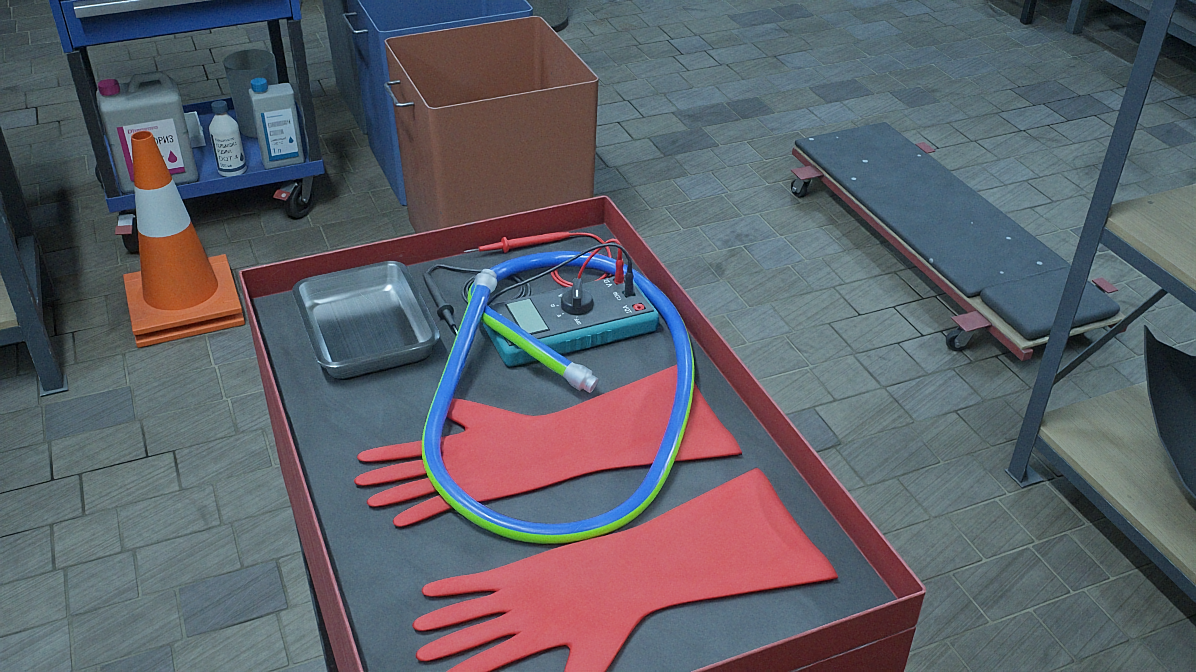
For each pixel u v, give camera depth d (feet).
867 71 12.624
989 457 7.854
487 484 3.579
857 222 10.190
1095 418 7.432
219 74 12.392
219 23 8.858
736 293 9.339
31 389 8.303
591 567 3.342
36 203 10.294
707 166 10.940
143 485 7.563
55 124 11.466
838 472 7.730
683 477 3.659
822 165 10.274
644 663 3.103
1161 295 7.273
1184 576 6.488
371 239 9.893
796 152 10.668
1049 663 6.540
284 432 3.786
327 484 3.618
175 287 8.681
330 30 11.614
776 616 3.232
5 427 7.985
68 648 6.548
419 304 4.202
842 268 9.621
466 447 3.715
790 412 8.199
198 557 7.087
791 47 13.095
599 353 4.148
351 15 9.951
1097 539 7.279
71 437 7.915
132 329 8.601
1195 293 5.964
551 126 8.690
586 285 4.307
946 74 12.586
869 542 3.372
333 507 3.541
